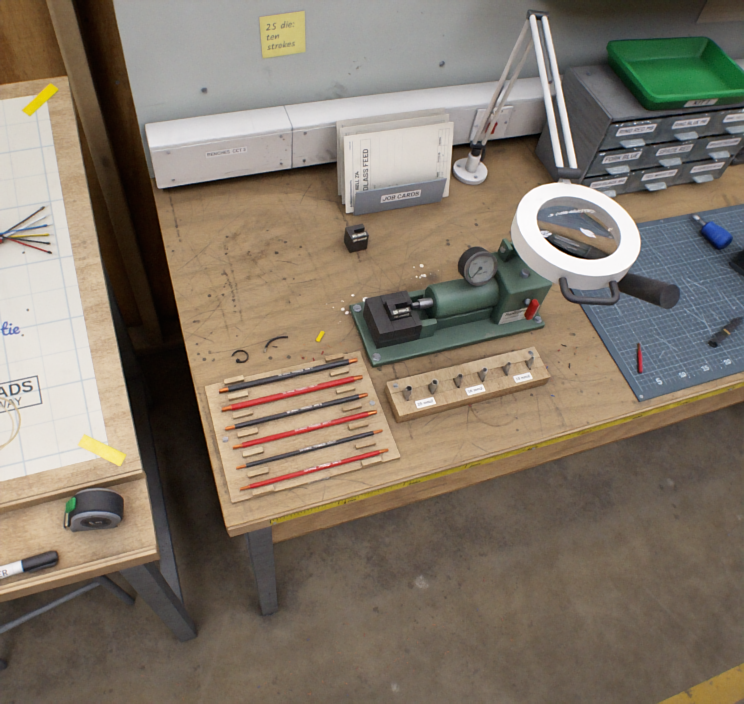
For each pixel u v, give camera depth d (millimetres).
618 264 733
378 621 1670
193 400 1967
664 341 1125
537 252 729
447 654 1641
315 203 1227
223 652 1590
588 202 790
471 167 1291
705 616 1756
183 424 1920
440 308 1024
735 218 1328
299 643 1620
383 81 1208
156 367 2017
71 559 887
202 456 1871
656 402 1056
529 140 1401
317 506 908
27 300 970
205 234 1157
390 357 1037
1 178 1006
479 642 1665
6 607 1589
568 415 1025
